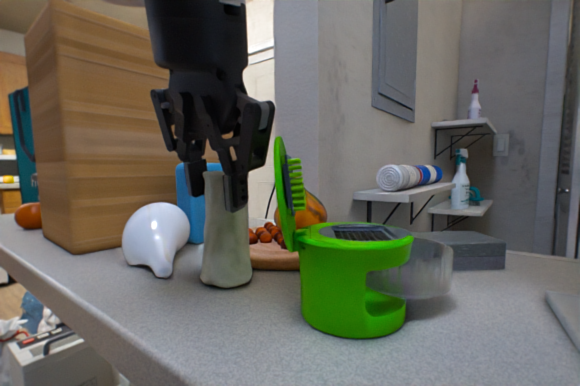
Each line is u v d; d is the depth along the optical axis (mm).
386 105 833
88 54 409
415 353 191
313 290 217
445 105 1457
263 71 2584
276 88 624
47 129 445
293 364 181
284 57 605
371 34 739
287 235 203
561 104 1434
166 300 270
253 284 306
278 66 616
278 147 206
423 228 1249
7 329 1212
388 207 902
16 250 441
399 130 943
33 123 497
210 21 210
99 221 431
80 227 413
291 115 607
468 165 1702
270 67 2535
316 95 568
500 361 182
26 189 743
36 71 457
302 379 168
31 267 367
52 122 423
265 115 233
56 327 1105
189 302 266
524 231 1576
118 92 440
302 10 570
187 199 458
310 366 179
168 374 182
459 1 1592
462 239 354
